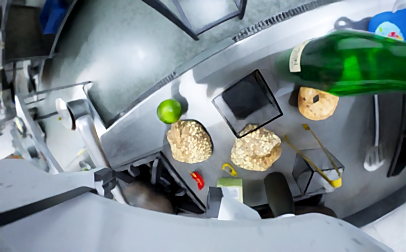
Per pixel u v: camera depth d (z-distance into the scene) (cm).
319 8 13.7
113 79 119.3
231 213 6.5
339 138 22.0
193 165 34.0
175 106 23.4
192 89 25.5
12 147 200.0
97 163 13.1
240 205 6.5
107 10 88.1
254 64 21.1
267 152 23.7
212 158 31.6
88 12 90.7
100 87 127.5
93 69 119.6
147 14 86.1
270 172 29.8
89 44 107.2
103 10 88.4
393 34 6.9
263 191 33.0
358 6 10.4
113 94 127.2
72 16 94.4
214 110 26.4
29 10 65.6
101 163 13.5
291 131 24.4
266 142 24.0
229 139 28.4
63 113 111.5
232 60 21.7
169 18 45.4
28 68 108.6
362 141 20.4
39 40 88.3
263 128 24.7
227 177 33.3
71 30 102.9
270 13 69.7
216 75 23.4
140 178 100.3
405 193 18.0
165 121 23.7
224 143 29.1
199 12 79.7
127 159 40.1
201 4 76.7
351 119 19.6
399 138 15.6
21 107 55.1
